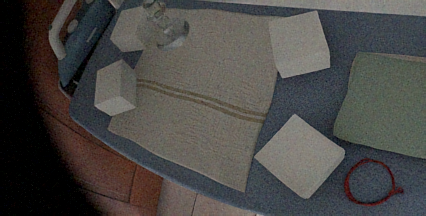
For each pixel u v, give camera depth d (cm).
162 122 38.6
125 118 38.5
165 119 39.0
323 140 32.2
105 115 38.5
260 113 40.1
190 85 43.6
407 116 36.9
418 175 32.0
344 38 48.7
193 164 34.0
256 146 36.5
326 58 42.6
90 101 40.2
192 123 38.8
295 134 32.9
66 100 55.4
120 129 36.8
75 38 46.5
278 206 30.3
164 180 101.1
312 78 43.9
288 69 42.4
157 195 92.3
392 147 34.2
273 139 32.5
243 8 55.2
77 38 47.0
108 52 49.1
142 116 39.1
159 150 35.0
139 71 45.6
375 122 36.9
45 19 49.9
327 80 43.5
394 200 29.9
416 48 46.1
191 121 39.0
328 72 44.5
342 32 49.6
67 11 44.7
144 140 36.0
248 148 36.2
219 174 32.8
